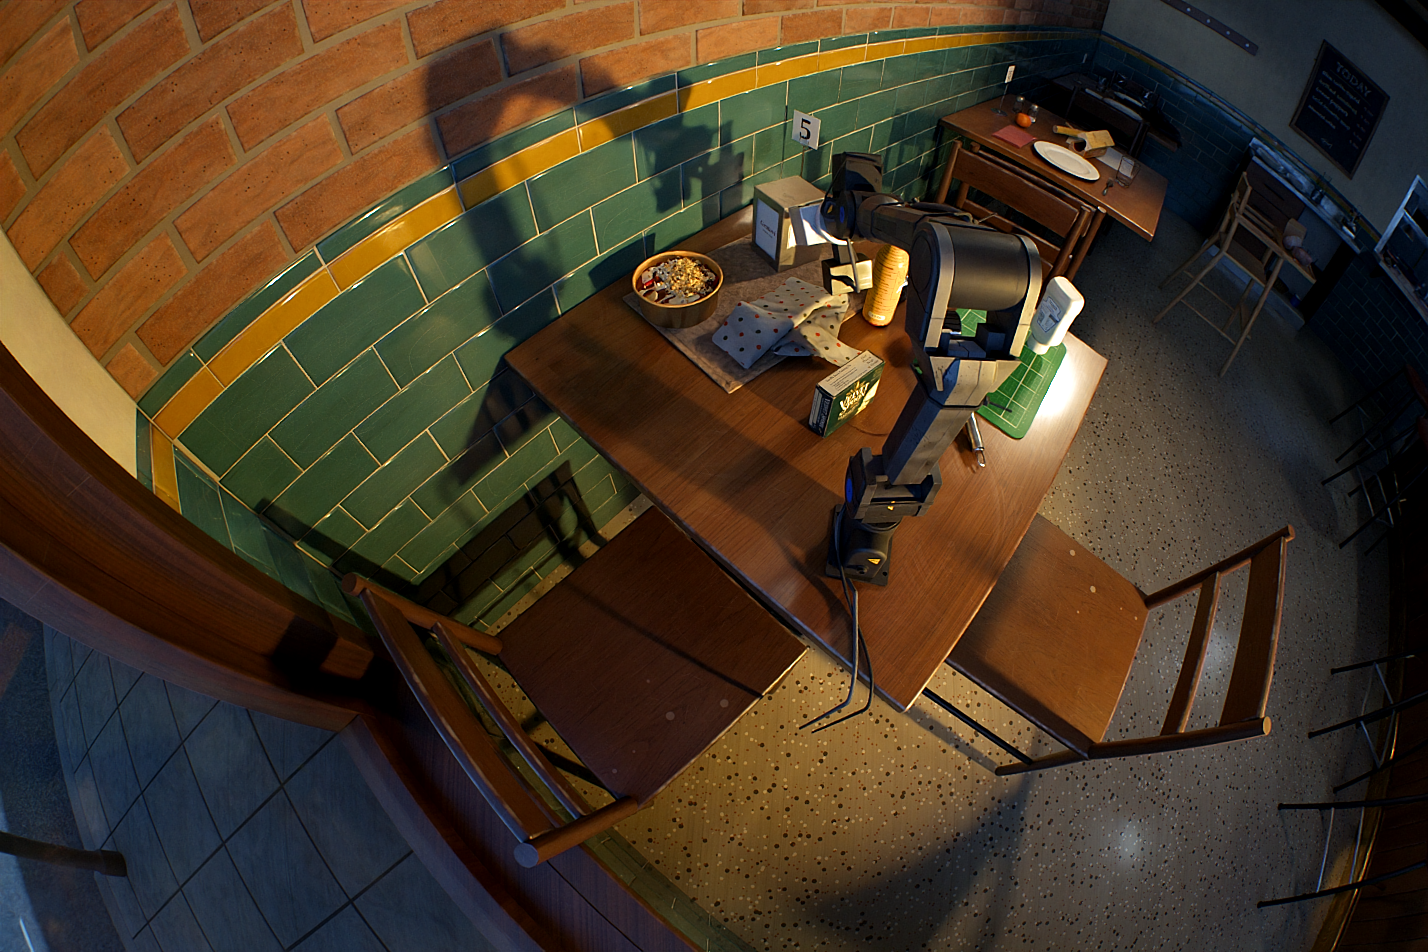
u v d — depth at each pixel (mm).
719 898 996
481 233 671
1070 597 915
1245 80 1665
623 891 597
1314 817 790
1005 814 1067
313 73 345
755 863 1044
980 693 1247
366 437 718
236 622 453
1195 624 687
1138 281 2246
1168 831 950
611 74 639
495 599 1291
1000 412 784
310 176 425
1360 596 1224
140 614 301
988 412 783
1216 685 1168
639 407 787
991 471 730
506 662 865
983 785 1116
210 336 425
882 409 786
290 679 537
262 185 383
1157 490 1563
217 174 328
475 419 891
